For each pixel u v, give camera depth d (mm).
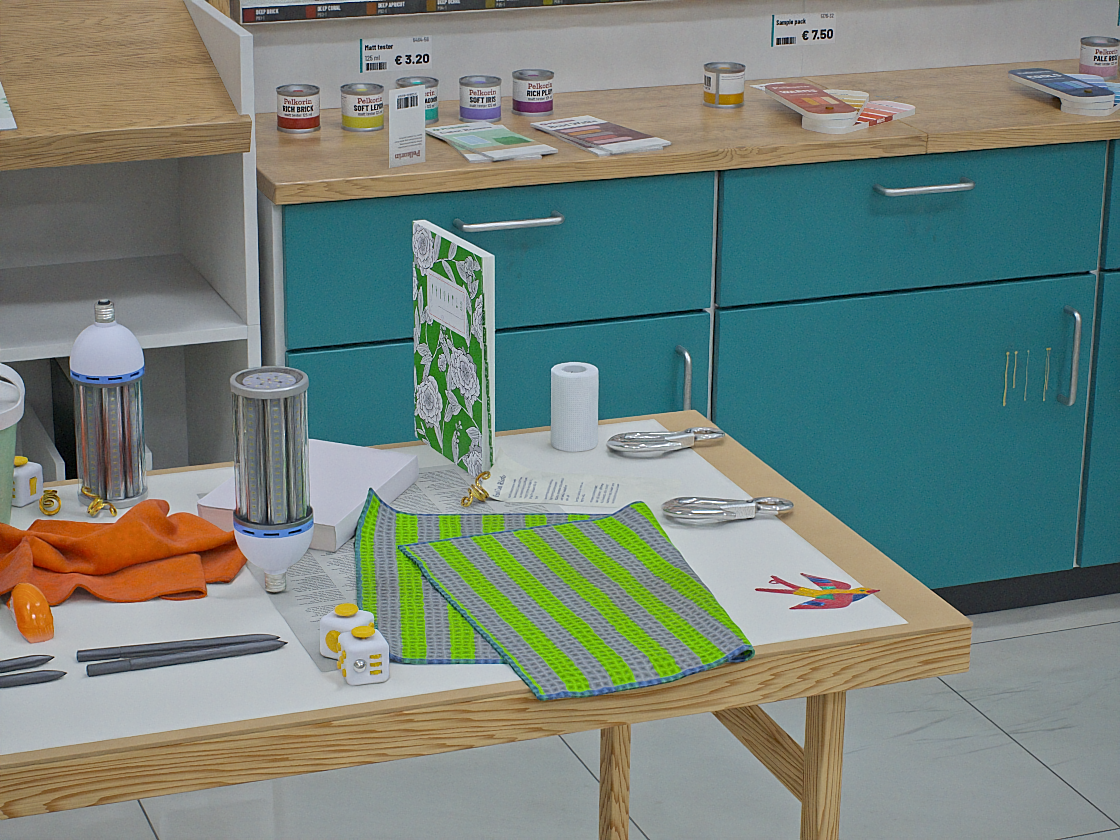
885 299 3880
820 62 4172
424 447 2519
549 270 3675
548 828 3505
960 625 2137
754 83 4115
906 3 4193
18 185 3786
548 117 3870
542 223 3606
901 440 3965
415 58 3933
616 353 3752
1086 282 3995
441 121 3838
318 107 3765
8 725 1939
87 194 3826
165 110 3468
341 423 3636
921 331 3919
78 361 2317
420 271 2484
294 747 1958
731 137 3763
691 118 3876
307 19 3811
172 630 2106
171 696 1990
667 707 2063
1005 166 3883
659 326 3763
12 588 2134
